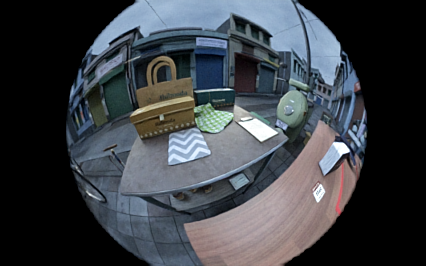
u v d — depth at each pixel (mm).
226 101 563
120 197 375
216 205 614
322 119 1247
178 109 301
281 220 60
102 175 420
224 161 216
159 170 180
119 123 2126
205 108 441
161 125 301
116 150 1003
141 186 129
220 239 54
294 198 86
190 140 282
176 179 167
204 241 50
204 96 483
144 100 326
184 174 181
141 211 384
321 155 146
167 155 226
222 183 508
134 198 474
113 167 678
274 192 112
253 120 401
